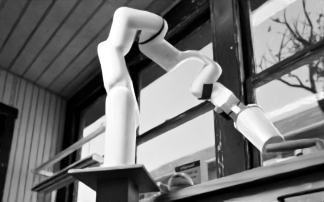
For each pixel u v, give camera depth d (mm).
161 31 990
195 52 1040
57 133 3111
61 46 2534
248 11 1731
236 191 765
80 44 2511
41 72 2858
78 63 2733
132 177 799
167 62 1058
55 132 3096
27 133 2863
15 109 2805
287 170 646
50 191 2593
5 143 2674
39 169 2642
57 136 3106
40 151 2929
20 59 2688
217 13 1786
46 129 3025
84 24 2313
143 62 2435
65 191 2846
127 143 846
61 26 2333
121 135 845
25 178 2764
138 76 2477
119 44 1002
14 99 2832
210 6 1852
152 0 2108
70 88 3095
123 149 834
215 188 780
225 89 1013
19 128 2814
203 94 1095
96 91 2819
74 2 2127
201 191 813
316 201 616
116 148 832
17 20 2283
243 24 1733
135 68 2506
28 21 2290
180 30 2119
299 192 609
